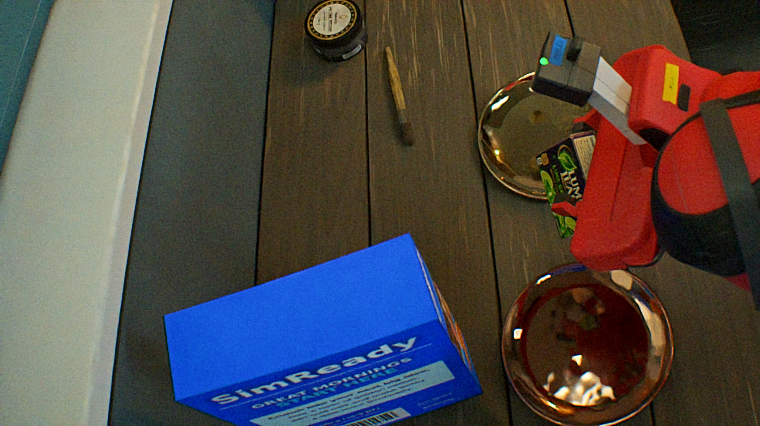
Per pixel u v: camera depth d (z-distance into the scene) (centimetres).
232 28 96.2
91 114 64.2
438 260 83.1
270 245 89.7
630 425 66.4
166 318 53.2
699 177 35.4
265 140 99.8
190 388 49.3
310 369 50.1
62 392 48.1
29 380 49.2
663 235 37.9
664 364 68.1
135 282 60.8
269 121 101.5
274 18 113.6
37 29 72.0
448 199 87.5
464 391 69.1
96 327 50.9
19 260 56.3
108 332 51.8
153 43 68.7
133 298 59.9
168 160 71.7
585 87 49.0
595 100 50.6
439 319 49.9
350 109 99.2
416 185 89.8
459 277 81.2
